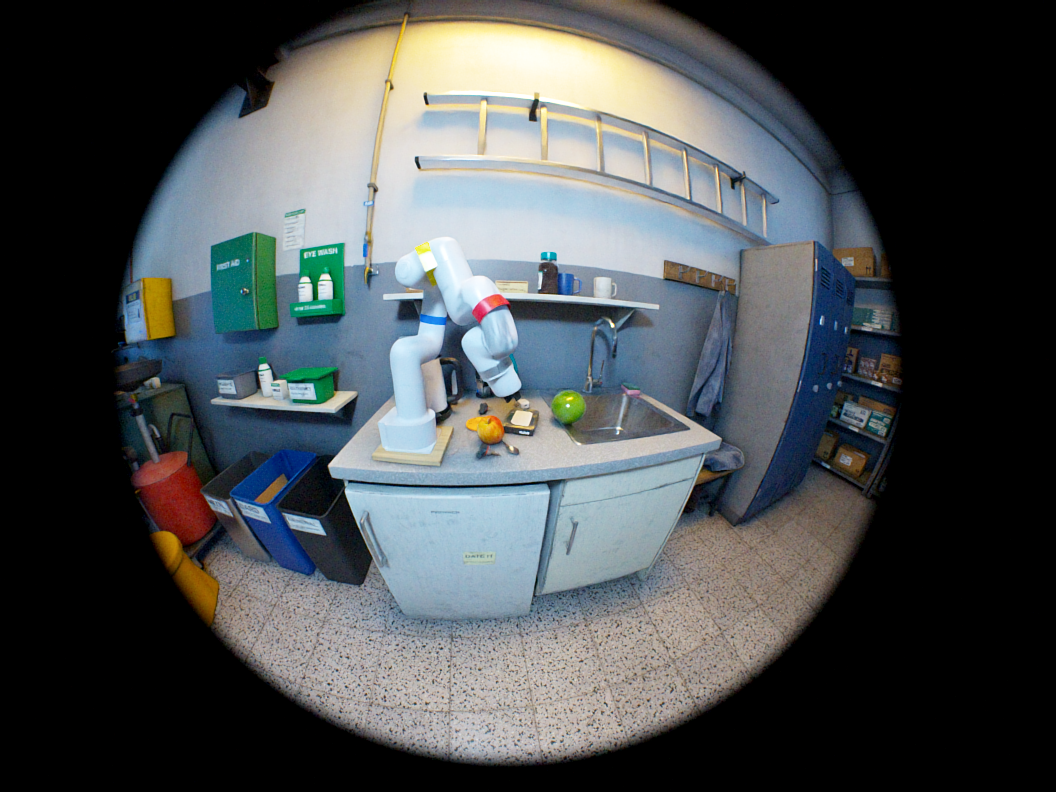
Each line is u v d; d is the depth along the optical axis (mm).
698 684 338
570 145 866
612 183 890
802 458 977
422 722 312
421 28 567
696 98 791
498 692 449
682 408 1293
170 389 728
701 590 734
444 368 1069
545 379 1136
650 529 741
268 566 725
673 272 1054
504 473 537
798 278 729
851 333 1144
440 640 637
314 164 741
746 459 1069
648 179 878
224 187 649
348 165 776
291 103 596
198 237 684
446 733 288
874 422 780
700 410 1151
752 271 1013
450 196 885
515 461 575
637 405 986
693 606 669
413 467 528
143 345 717
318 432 1071
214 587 449
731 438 1207
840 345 784
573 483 620
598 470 570
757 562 755
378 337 999
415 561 589
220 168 604
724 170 892
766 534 901
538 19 586
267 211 757
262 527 664
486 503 550
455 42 630
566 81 757
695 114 828
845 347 806
